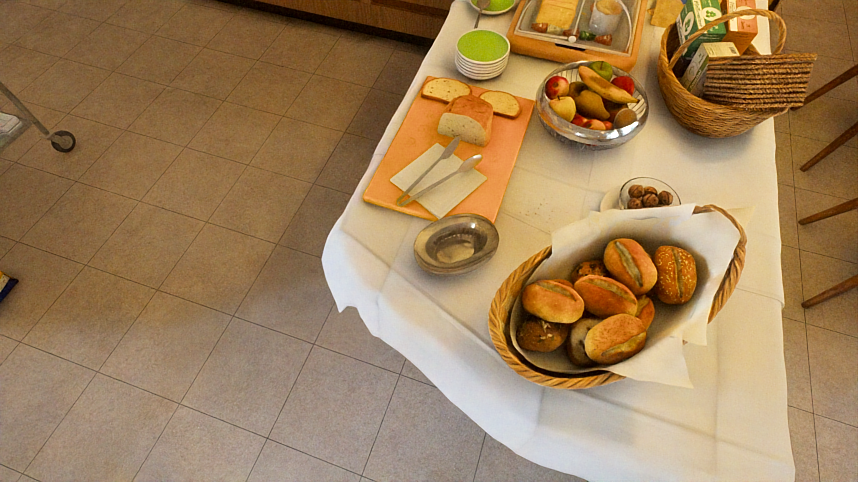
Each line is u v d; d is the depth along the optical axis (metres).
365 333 1.681
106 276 1.808
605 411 0.817
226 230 1.918
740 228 0.809
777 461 0.775
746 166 1.109
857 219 1.933
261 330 1.689
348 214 1.043
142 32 2.616
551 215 1.037
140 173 2.080
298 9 2.553
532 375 0.739
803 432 1.502
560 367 0.832
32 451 1.483
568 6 1.380
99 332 1.689
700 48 1.140
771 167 1.108
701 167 1.108
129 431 1.511
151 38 2.588
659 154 1.130
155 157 2.129
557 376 0.792
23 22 2.662
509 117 1.165
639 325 0.780
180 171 2.085
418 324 0.904
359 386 1.582
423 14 2.324
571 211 1.042
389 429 1.509
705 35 1.123
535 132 1.171
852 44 2.527
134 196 2.012
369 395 1.566
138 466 1.457
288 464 1.457
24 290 1.779
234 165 2.103
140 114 2.275
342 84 2.387
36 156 2.134
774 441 0.792
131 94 2.350
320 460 1.462
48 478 1.443
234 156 2.131
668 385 0.841
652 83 1.264
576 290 0.845
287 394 1.569
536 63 1.311
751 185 1.078
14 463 1.466
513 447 0.954
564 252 0.875
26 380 1.600
